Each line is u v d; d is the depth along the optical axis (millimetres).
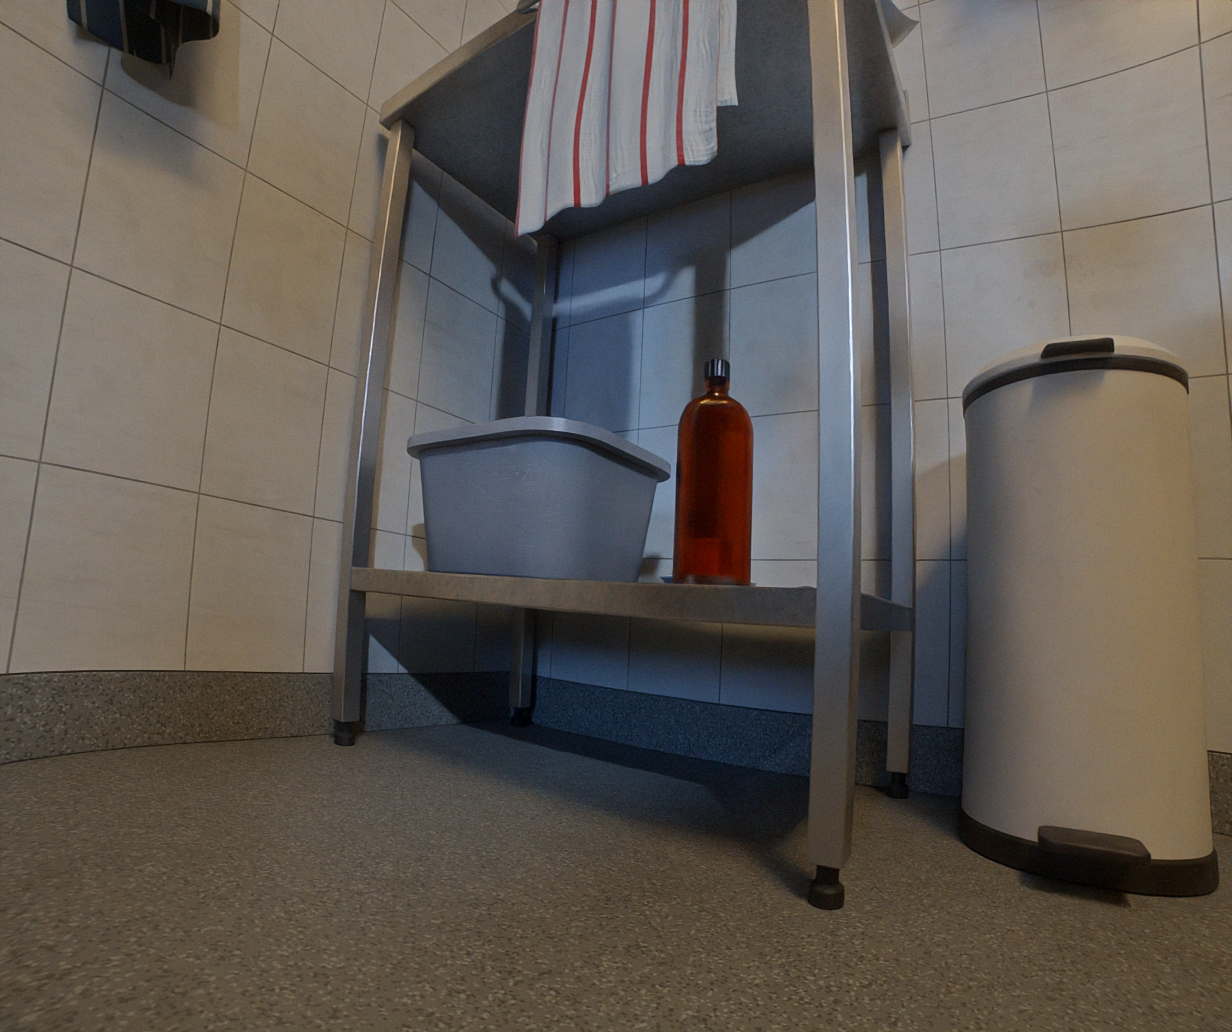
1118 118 827
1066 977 386
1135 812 522
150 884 414
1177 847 516
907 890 546
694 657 1137
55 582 656
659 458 910
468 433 814
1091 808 537
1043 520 599
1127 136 818
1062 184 865
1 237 622
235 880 445
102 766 639
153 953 339
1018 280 893
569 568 794
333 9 985
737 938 461
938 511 932
